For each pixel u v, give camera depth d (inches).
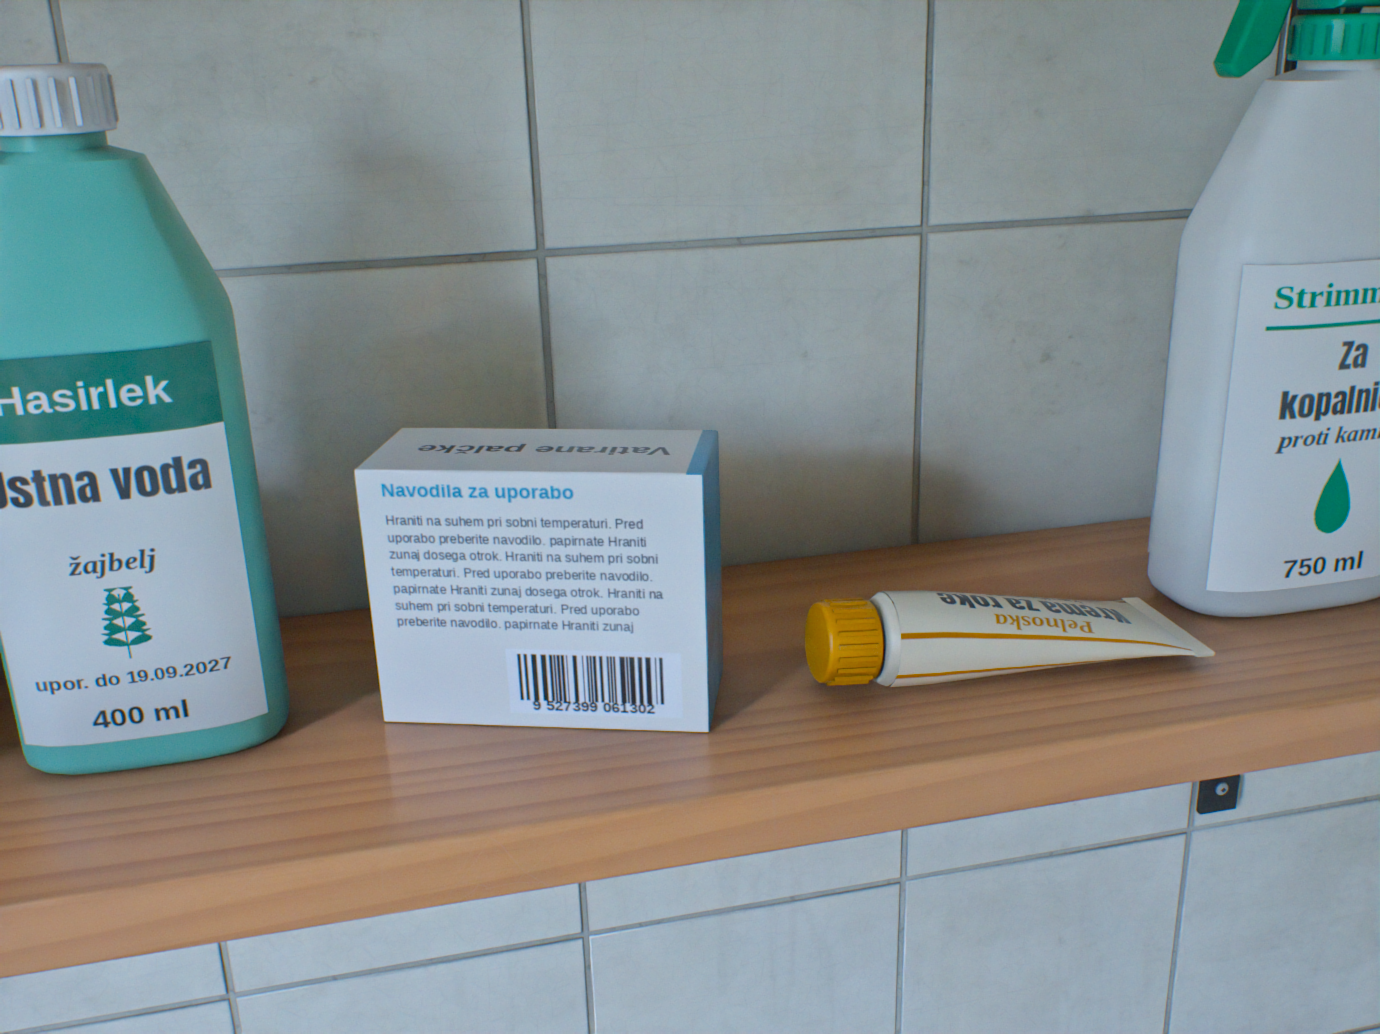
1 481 14.37
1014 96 20.08
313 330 18.79
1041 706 16.75
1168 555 19.39
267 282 18.43
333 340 18.90
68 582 14.83
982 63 19.80
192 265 14.52
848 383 20.98
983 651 17.01
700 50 18.77
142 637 15.22
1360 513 18.69
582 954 23.36
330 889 14.18
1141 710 16.59
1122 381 22.15
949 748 15.84
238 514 15.32
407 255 18.74
